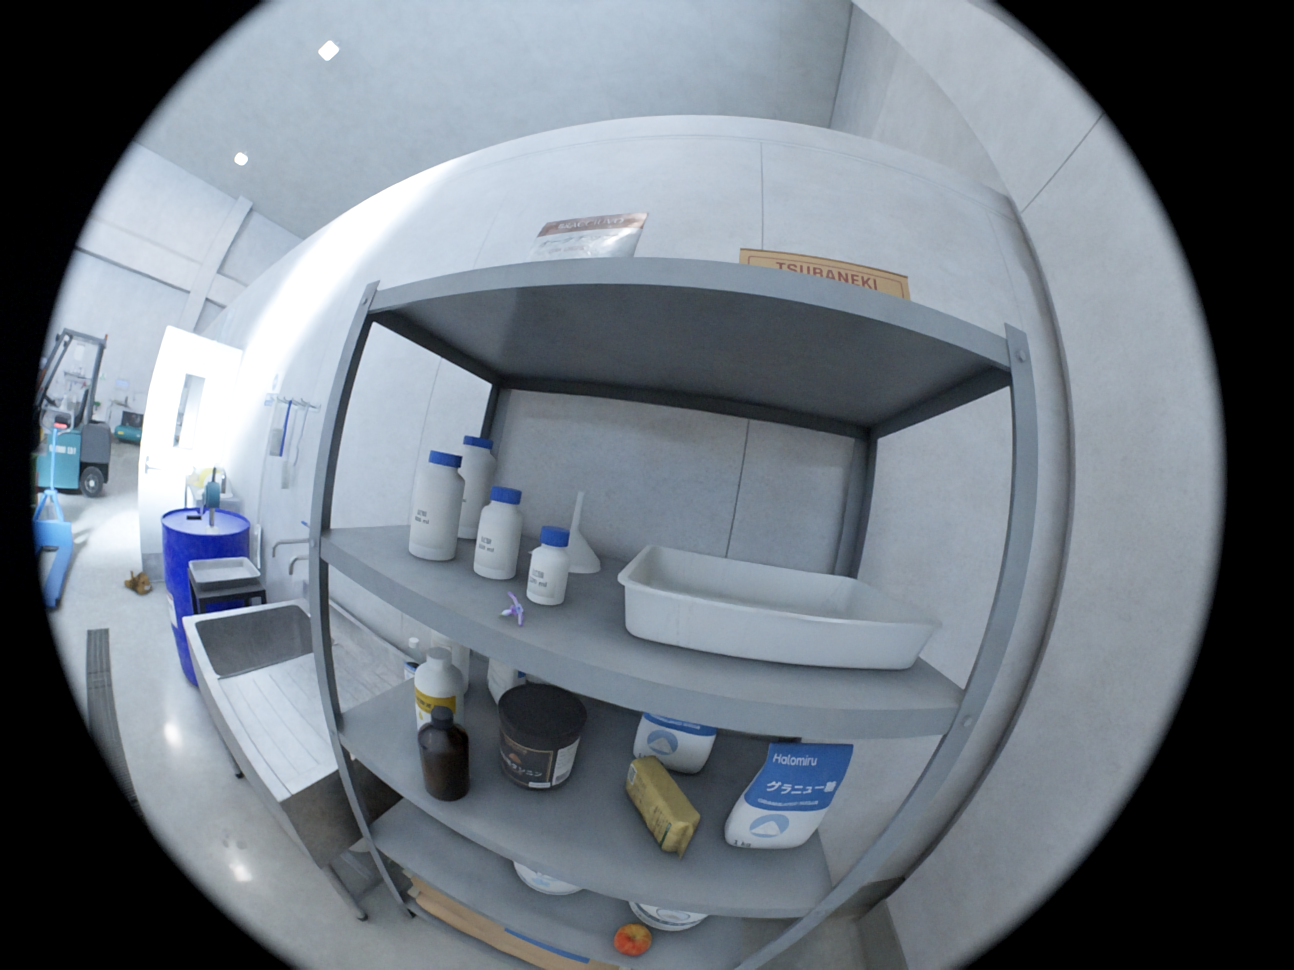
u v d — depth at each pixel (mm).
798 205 735
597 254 523
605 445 802
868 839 507
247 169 2740
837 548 664
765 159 766
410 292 368
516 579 464
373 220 1223
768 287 264
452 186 1074
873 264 677
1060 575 455
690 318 400
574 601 428
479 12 1532
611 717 678
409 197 1158
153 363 2847
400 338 1014
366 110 2844
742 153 785
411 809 493
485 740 504
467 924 319
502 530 442
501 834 298
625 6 1672
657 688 258
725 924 298
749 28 1748
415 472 937
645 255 823
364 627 912
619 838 334
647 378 675
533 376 797
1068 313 367
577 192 901
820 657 302
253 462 1341
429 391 948
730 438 739
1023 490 187
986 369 264
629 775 438
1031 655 459
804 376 487
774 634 312
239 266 4694
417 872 317
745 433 732
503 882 373
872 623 280
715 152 806
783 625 309
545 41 2266
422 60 2167
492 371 795
